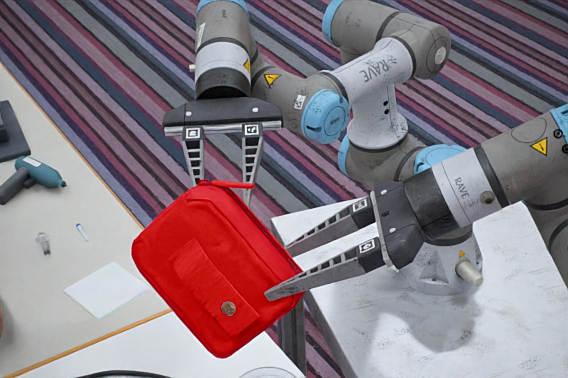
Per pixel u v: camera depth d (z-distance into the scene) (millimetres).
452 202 887
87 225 1715
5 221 1735
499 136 896
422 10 4078
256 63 1215
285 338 1791
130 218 1726
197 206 930
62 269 1619
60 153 1910
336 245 1612
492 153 883
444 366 1379
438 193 890
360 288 1522
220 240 933
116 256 1640
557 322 1441
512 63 3671
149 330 1402
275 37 3935
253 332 947
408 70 1271
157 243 947
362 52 1348
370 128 1454
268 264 928
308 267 1569
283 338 1795
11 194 1782
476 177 882
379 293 1511
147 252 956
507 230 1624
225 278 935
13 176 1797
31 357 1454
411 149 1474
